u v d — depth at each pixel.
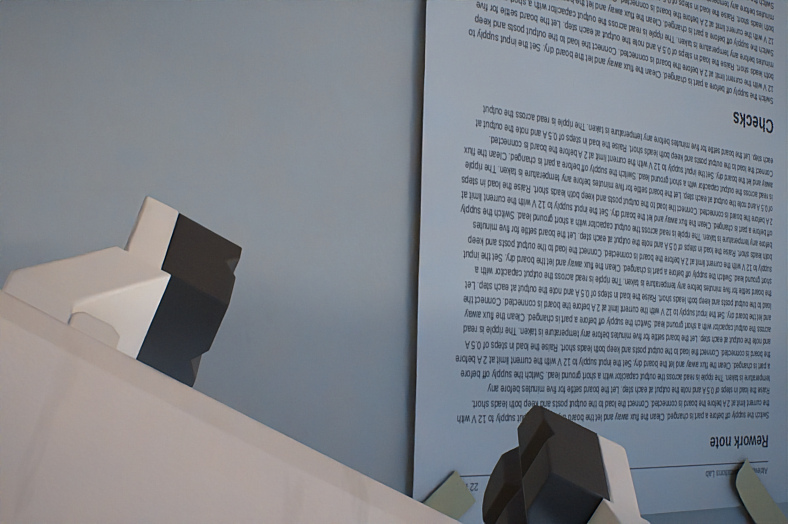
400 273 0.462
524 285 0.489
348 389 0.449
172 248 0.161
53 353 0.118
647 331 0.527
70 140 0.392
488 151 0.480
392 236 0.460
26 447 0.107
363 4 0.455
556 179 0.499
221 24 0.422
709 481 0.547
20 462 0.105
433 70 0.466
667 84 0.536
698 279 0.545
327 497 0.123
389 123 0.461
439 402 0.465
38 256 0.385
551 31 0.499
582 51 0.508
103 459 0.111
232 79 0.424
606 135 0.515
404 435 0.462
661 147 0.533
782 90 0.581
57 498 0.104
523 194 0.489
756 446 0.566
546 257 0.496
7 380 0.112
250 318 0.427
